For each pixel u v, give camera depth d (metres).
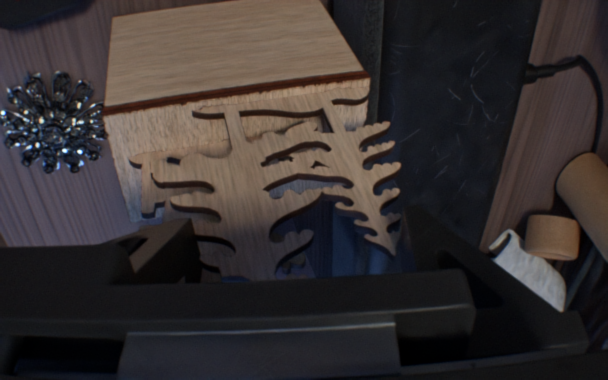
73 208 0.287
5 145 0.243
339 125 0.172
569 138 0.370
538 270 0.444
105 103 0.173
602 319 0.504
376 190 0.260
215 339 0.074
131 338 0.075
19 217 0.280
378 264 0.295
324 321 0.074
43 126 0.238
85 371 0.082
